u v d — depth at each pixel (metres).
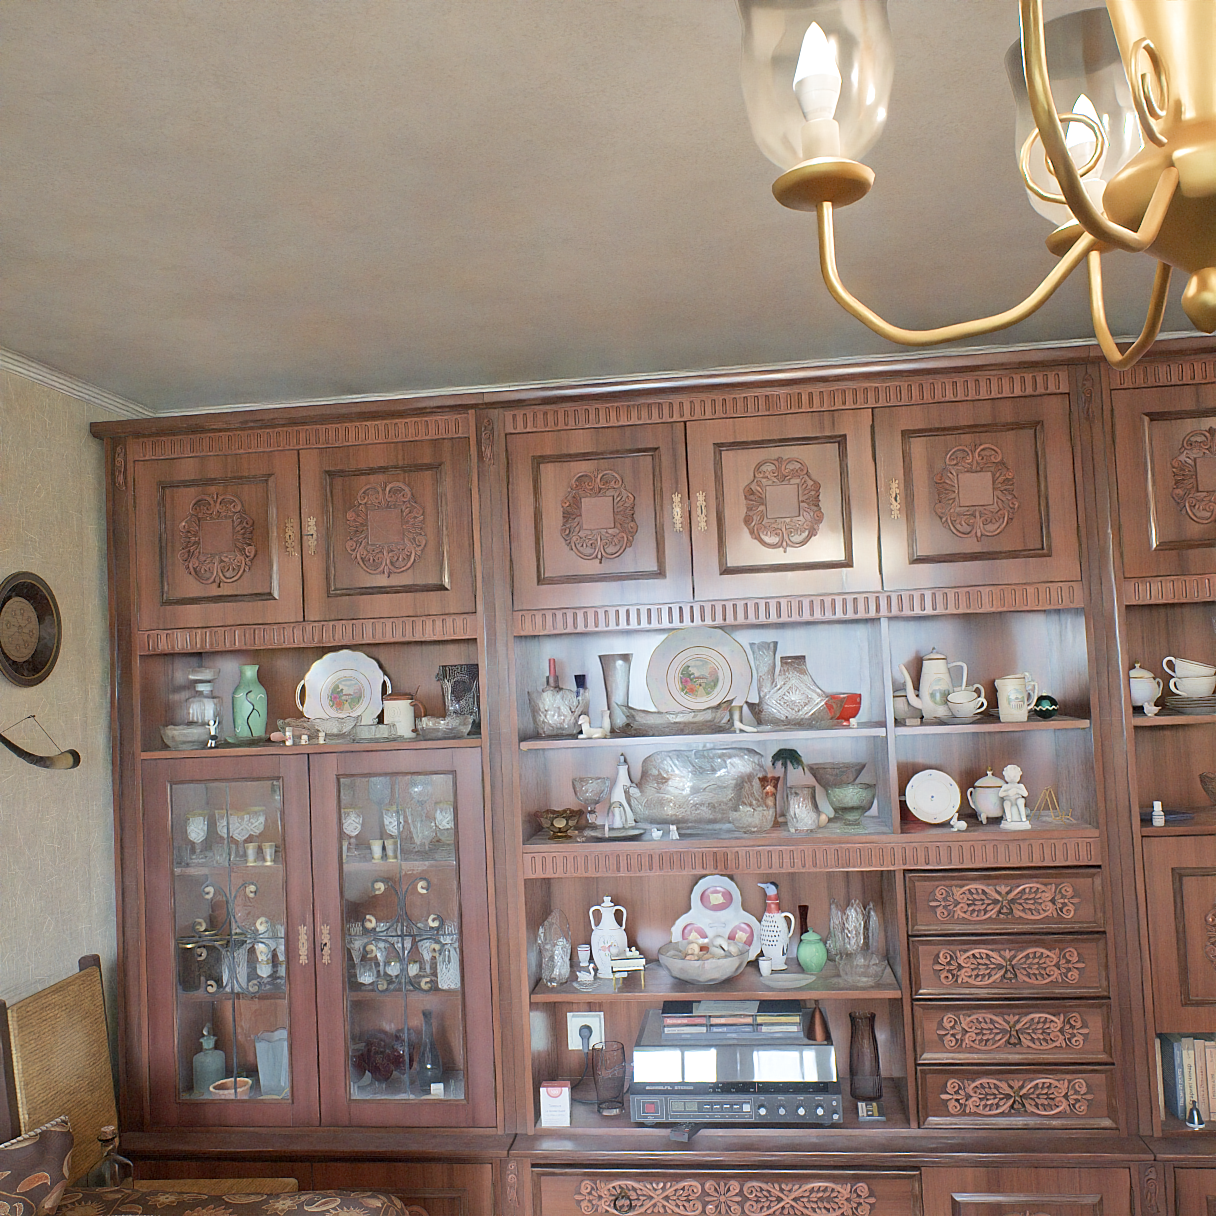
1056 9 1.513
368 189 1.967
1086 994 2.705
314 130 1.749
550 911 3.233
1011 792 2.782
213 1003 3.354
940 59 1.626
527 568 2.934
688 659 3.214
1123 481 2.761
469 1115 2.889
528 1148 2.785
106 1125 2.783
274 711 3.371
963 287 2.637
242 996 3.019
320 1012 2.949
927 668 2.961
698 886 3.170
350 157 1.845
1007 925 2.740
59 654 2.955
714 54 1.585
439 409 2.971
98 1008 2.840
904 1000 2.773
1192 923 2.696
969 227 2.269
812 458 2.856
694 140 1.841
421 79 1.615
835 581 2.835
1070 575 2.766
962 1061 2.732
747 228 2.221
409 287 2.466
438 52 1.548
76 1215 2.219
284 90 1.628
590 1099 3.042
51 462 2.964
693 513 2.887
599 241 2.253
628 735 3.001
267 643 3.011
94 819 3.071
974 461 2.800
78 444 3.089
